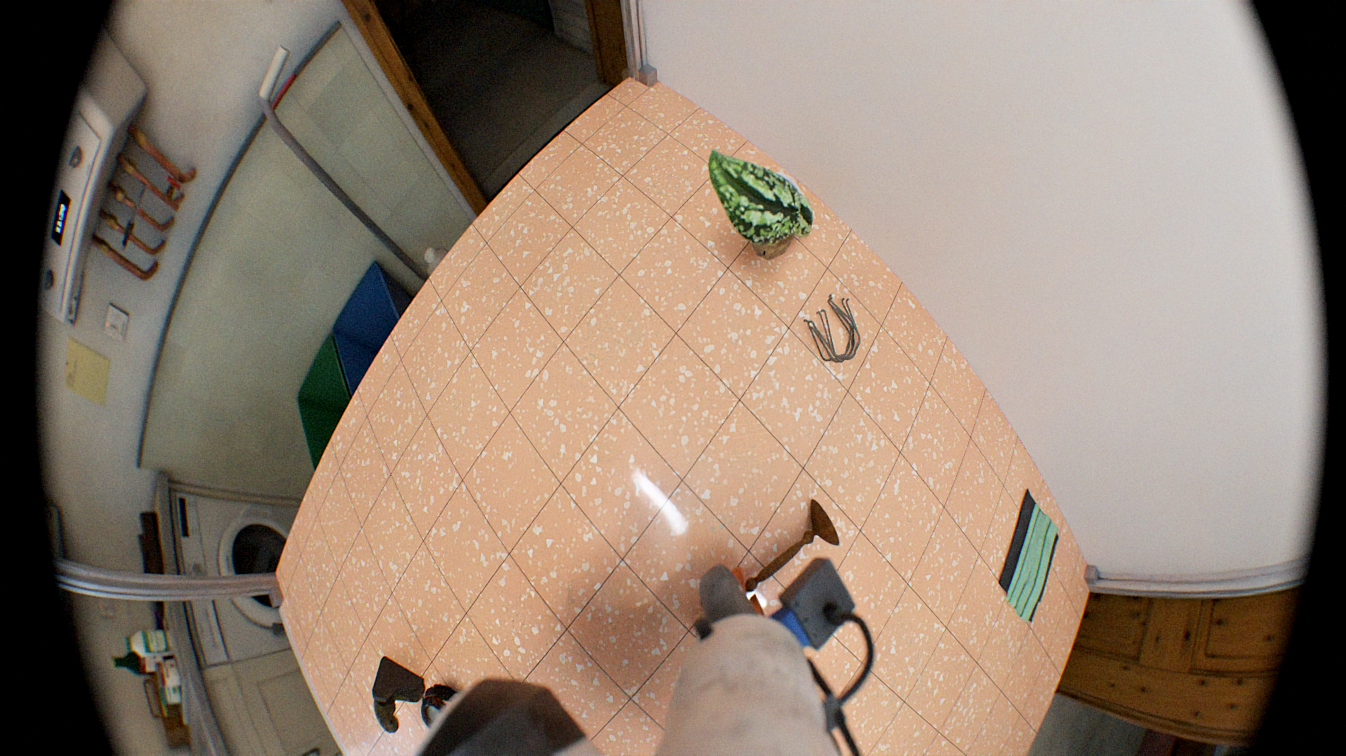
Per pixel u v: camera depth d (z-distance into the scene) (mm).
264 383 631
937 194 339
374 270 916
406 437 427
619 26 1207
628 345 458
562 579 389
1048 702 291
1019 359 354
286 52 250
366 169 709
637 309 469
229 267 390
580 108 1545
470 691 112
